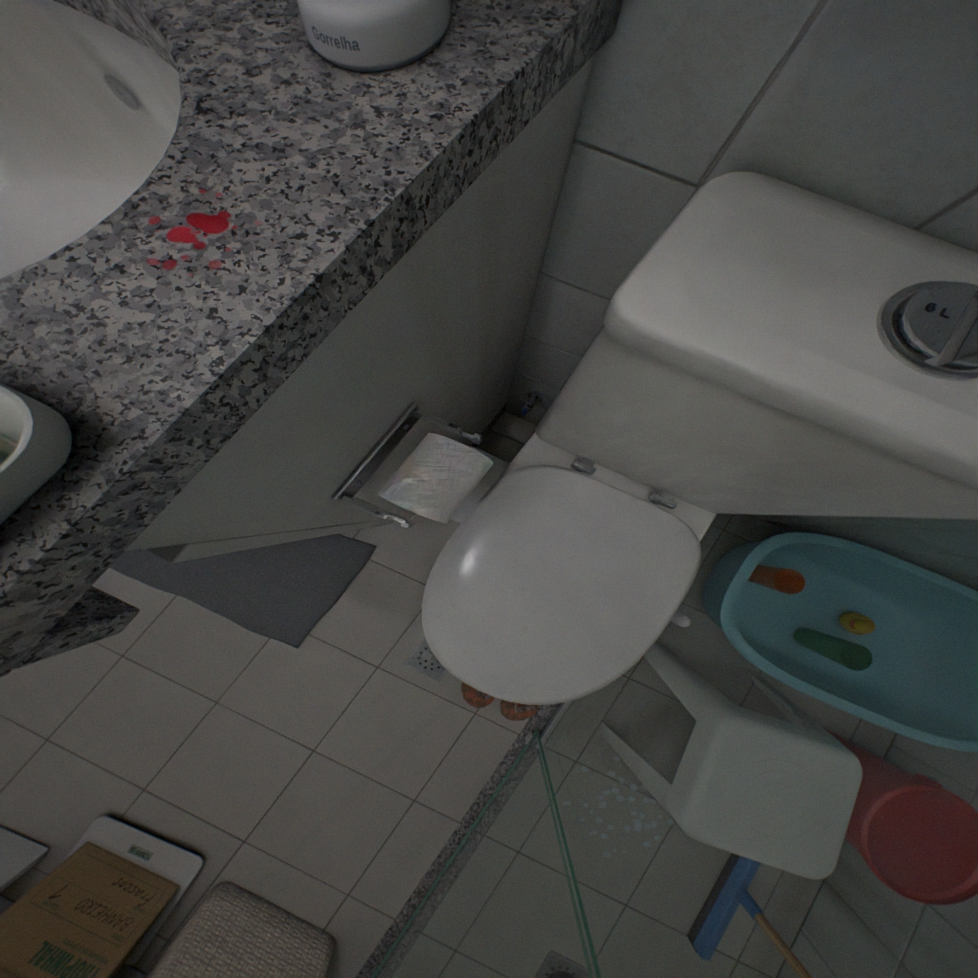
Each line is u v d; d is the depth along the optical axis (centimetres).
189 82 15.6
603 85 23.1
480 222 23.2
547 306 47.7
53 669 88.7
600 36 19.6
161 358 13.3
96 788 84.3
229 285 13.9
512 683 48.7
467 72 16.0
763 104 20.8
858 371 20.5
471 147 16.6
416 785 85.7
